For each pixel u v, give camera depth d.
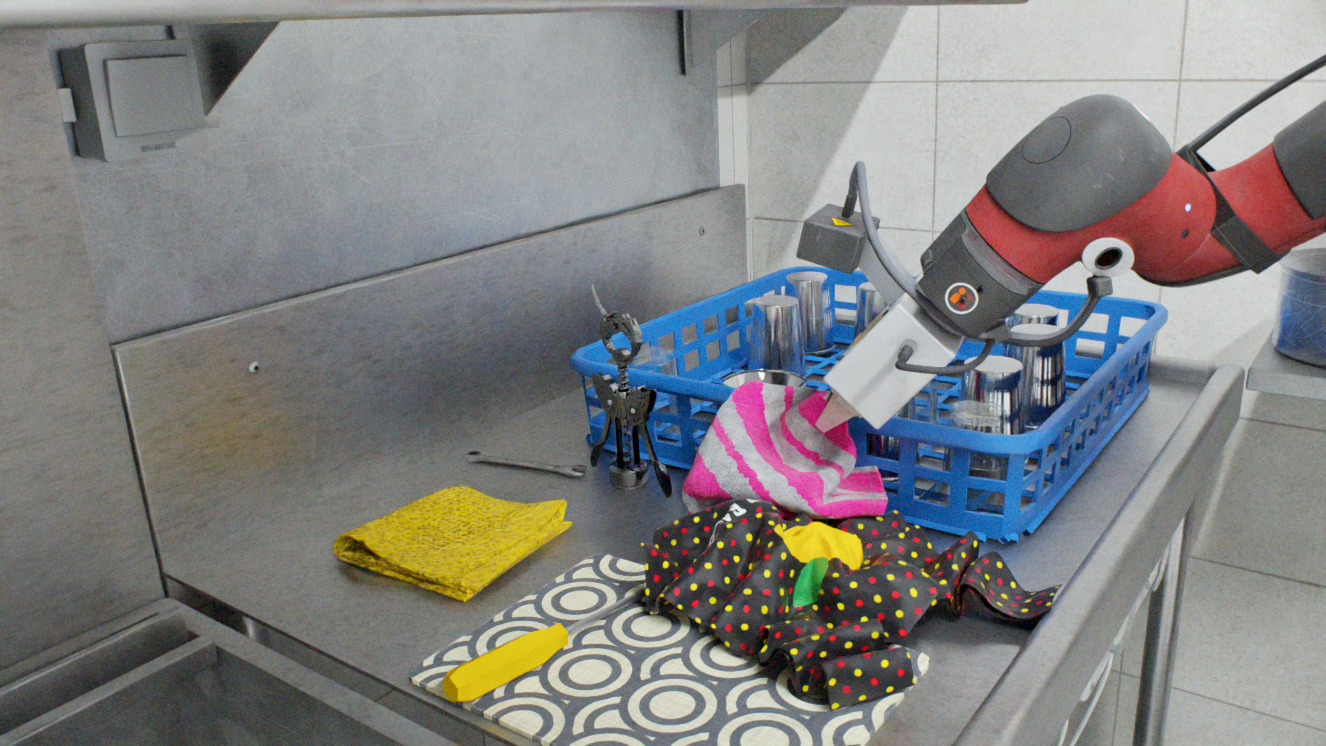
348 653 0.767
